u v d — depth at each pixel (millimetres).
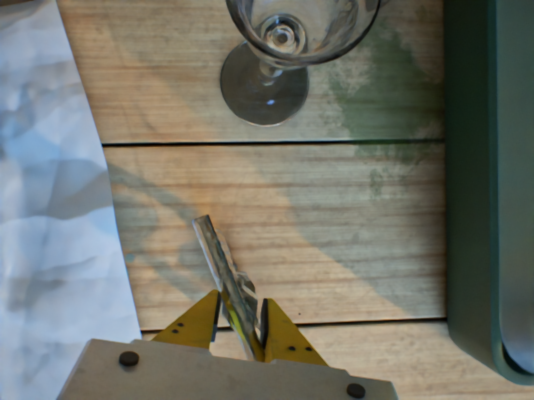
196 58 345
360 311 358
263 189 350
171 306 347
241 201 349
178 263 346
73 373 169
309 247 354
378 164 357
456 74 336
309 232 354
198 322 237
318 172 353
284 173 351
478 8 305
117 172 342
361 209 357
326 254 355
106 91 340
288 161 351
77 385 164
